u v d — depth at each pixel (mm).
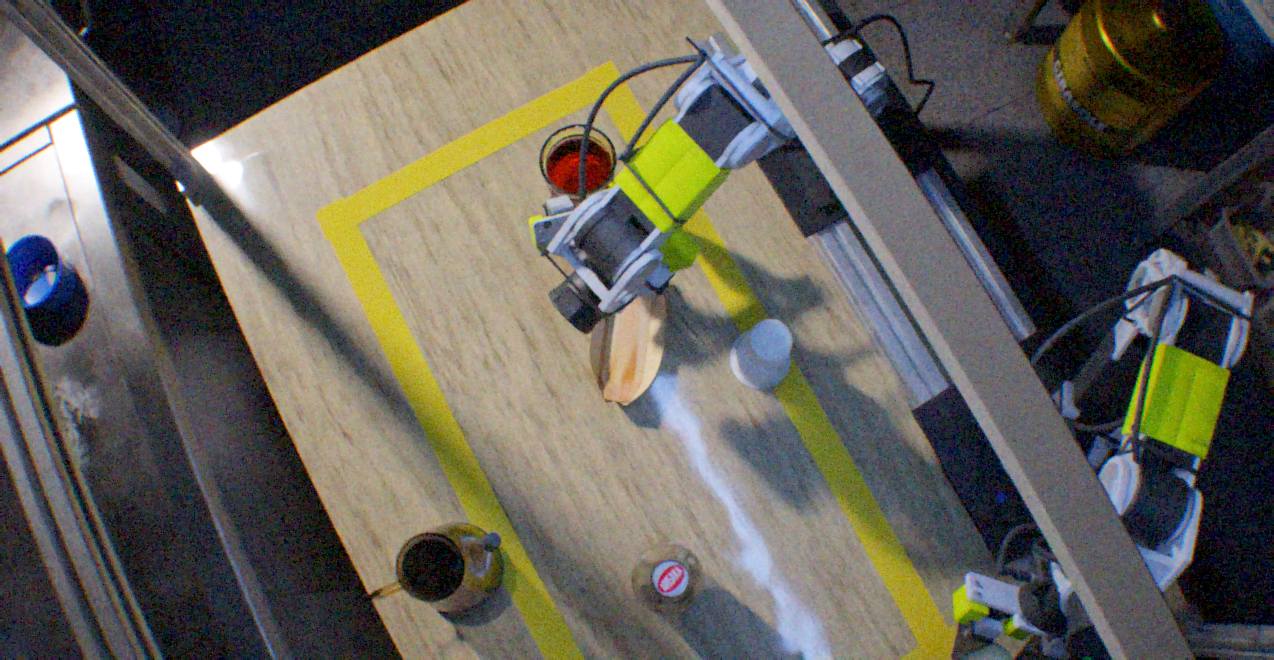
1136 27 1706
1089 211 1996
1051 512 467
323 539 1522
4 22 1142
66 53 916
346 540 1133
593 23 1283
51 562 476
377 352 1184
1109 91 1788
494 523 1138
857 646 1105
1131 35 1707
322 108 1258
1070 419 931
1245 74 1841
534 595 1119
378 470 1152
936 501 1142
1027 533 1087
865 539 1133
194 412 1211
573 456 1156
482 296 1199
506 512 1141
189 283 1443
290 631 1107
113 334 1044
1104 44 1723
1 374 506
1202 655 1062
